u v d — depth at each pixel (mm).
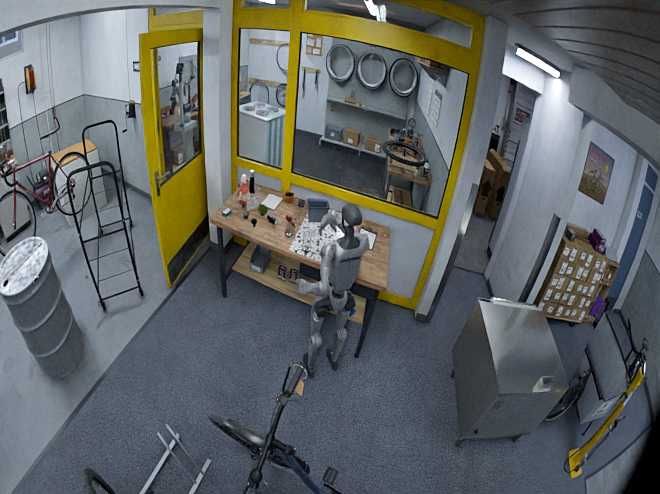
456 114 2280
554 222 1578
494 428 1170
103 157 4168
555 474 673
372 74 5652
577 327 1858
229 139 2807
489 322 1524
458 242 2085
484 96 1649
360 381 1984
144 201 3772
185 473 1249
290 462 925
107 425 1309
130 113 3300
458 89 2269
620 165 1360
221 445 1477
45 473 706
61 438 1017
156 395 1658
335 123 6367
